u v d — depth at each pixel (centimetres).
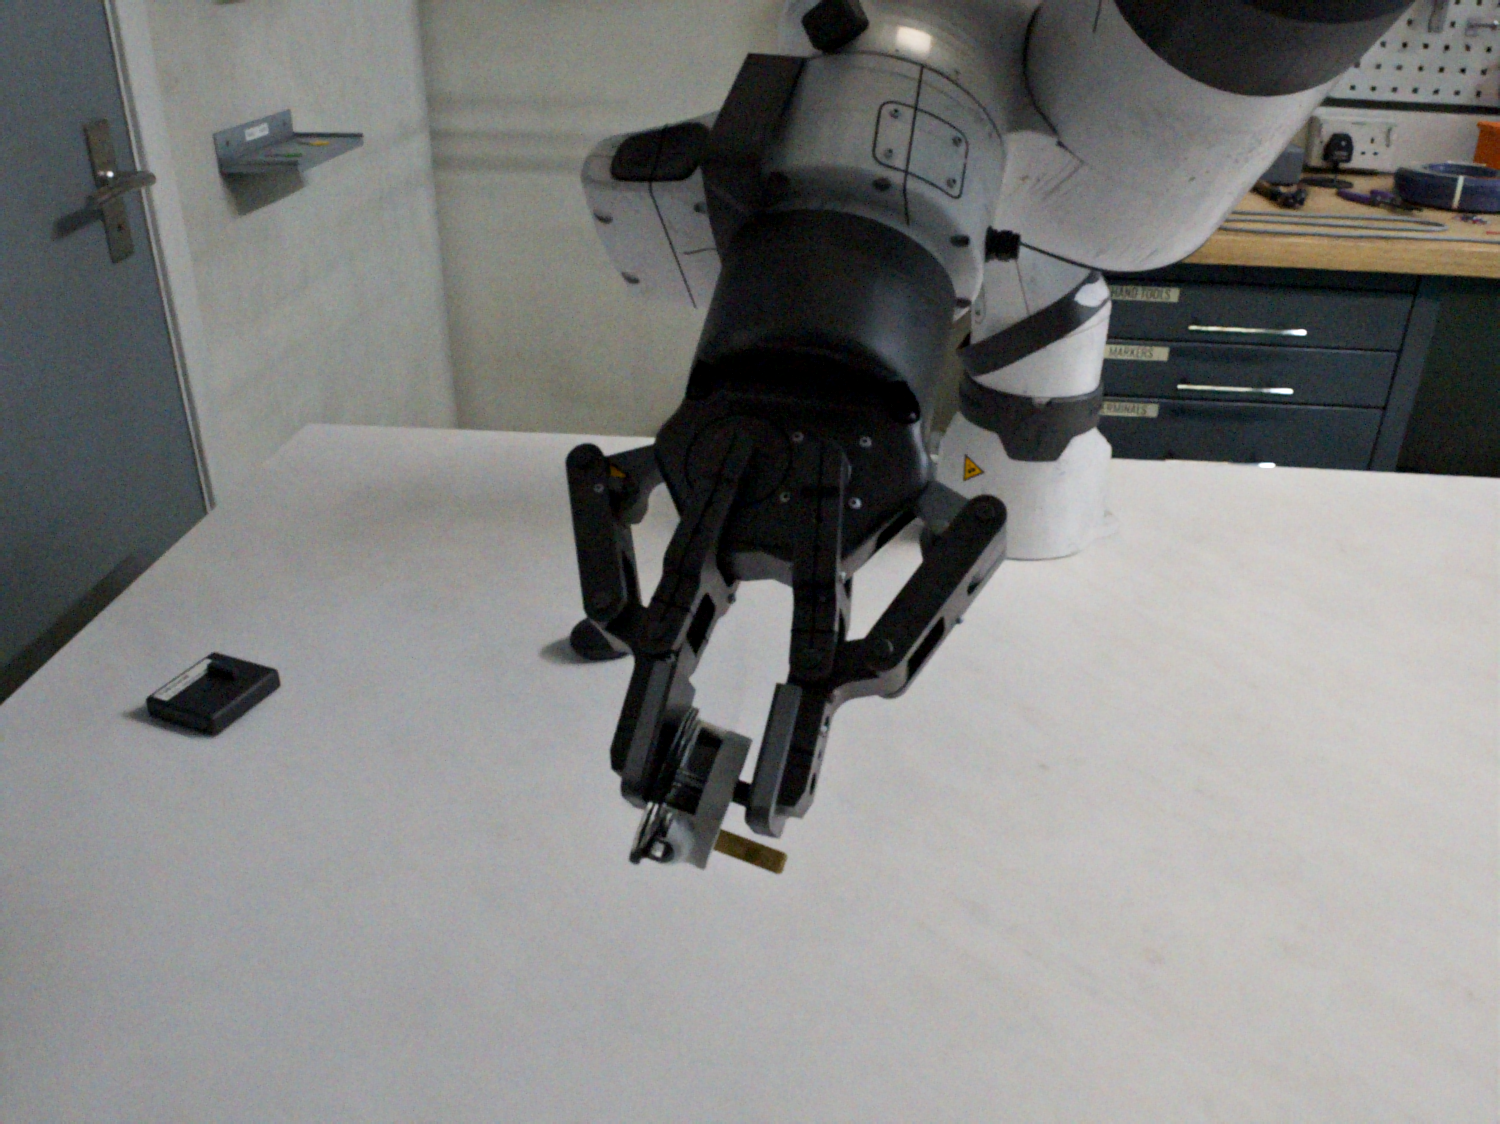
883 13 36.9
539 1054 55.7
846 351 32.8
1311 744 78.1
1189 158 36.8
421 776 74.0
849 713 80.7
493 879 66.1
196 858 67.0
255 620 90.3
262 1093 53.3
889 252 34.0
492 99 228.9
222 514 106.6
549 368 254.2
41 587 121.4
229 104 154.2
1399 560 101.8
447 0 221.0
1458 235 168.9
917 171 34.4
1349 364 174.4
